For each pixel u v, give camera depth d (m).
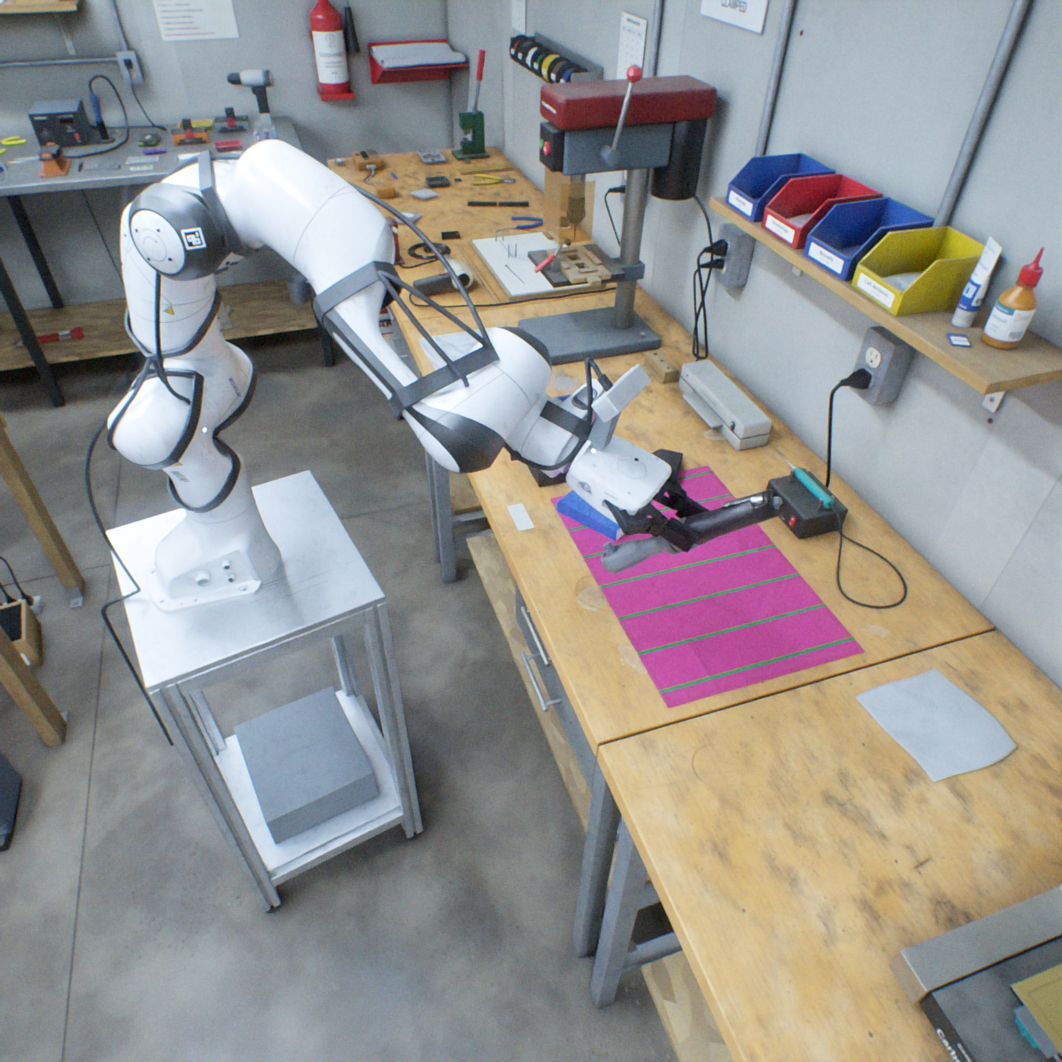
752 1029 0.785
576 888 1.778
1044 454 1.059
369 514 2.768
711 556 1.308
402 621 2.387
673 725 1.057
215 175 0.854
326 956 1.665
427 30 3.401
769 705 1.083
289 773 1.715
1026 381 0.954
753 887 0.893
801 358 1.522
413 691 2.189
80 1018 1.573
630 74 1.418
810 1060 0.765
